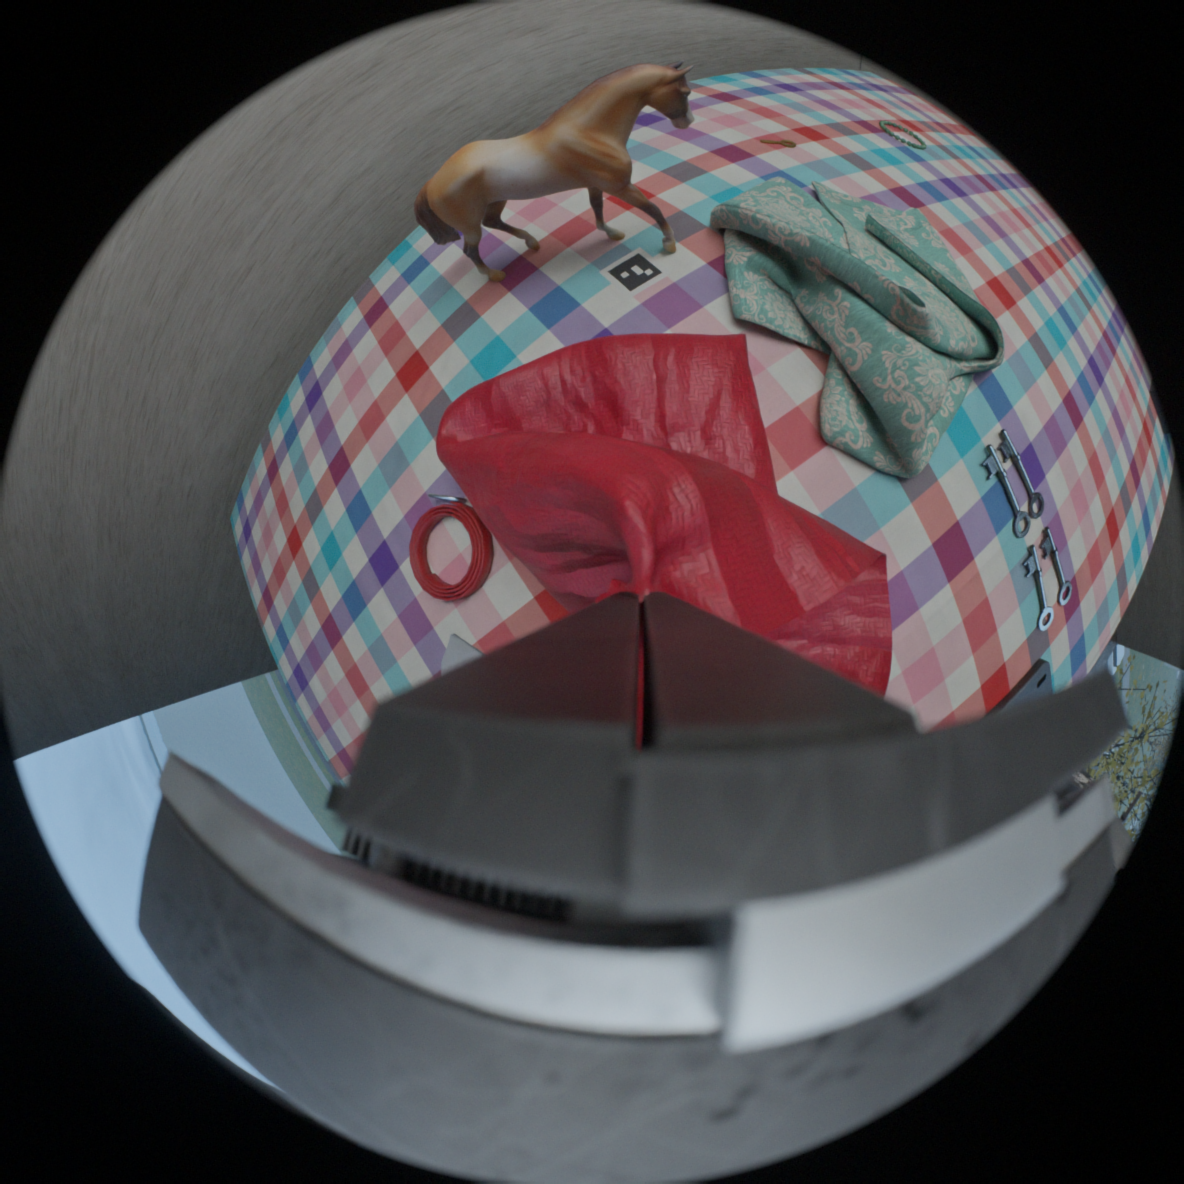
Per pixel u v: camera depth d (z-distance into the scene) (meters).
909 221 0.103
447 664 0.282
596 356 0.178
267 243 0.164
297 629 0.359
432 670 0.293
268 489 0.355
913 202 0.100
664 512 0.108
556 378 0.188
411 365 0.263
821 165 0.123
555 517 0.141
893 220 0.111
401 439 0.274
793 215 0.123
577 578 0.176
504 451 0.162
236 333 0.233
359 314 0.278
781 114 0.106
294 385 0.322
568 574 0.175
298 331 0.309
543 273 0.218
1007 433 0.130
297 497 0.331
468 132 0.173
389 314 0.265
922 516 0.170
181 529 0.374
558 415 0.201
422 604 0.286
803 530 0.132
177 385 0.208
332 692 0.350
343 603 0.320
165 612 0.442
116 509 0.215
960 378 0.132
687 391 0.172
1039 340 0.087
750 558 0.121
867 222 0.121
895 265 0.120
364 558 0.302
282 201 0.128
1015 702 0.142
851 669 0.163
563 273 0.214
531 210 0.210
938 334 0.104
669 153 0.163
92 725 0.285
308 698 0.373
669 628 0.051
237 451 0.382
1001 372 0.120
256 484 0.367
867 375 0.141
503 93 0.127
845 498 0.186
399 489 0.280
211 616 0.599
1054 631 0.128
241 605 0.679
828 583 0.122
